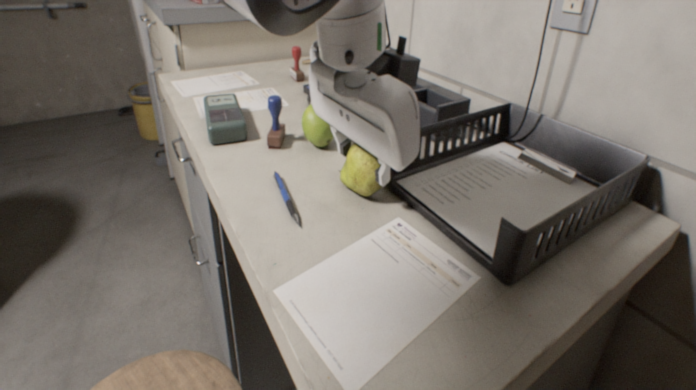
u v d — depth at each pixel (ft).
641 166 1.746
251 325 3.297
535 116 2.262
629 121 1.923
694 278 1.808
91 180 7.224
